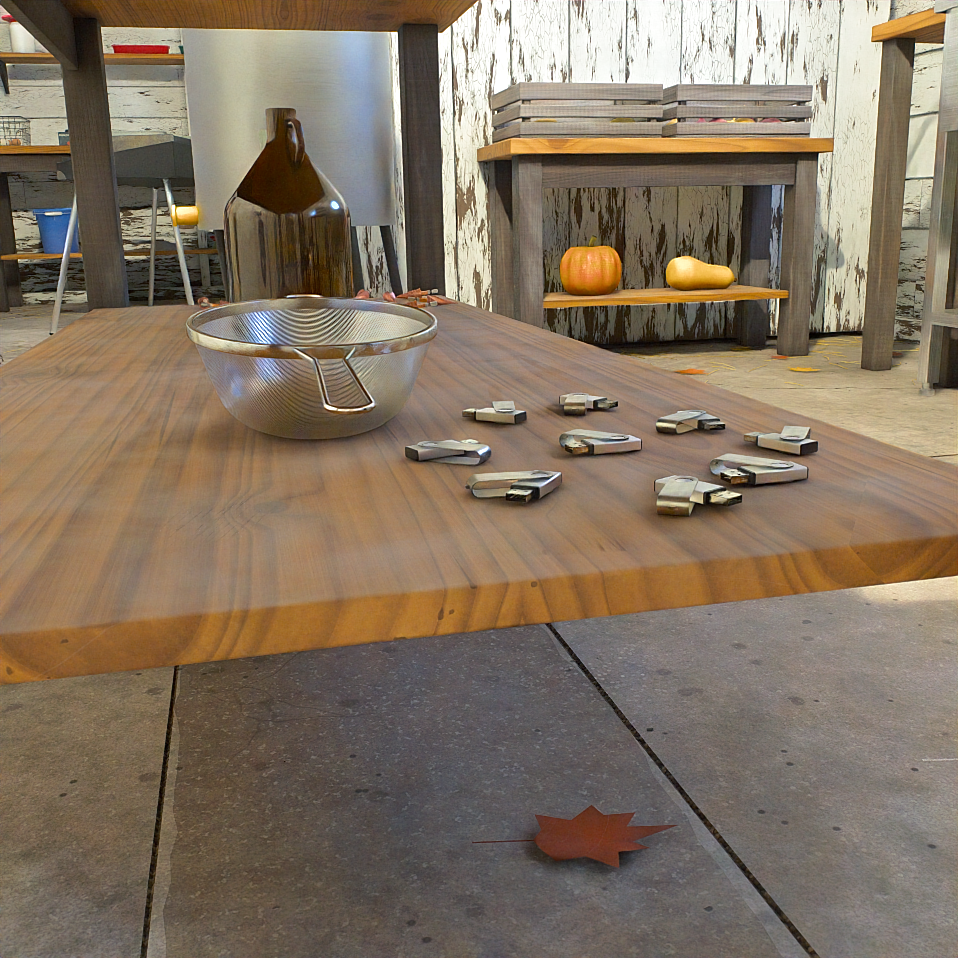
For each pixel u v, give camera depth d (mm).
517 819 755
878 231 2745
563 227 3275
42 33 1503
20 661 393
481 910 656
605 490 574
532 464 639
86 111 1875
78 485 612
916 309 3516
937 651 1023
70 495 589
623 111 2864
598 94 2835
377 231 3186
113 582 443
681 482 548
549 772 818
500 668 1009
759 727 880
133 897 674
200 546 490
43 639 394
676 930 634
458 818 757
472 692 961
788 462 587
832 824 738
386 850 721
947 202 2322
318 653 1055
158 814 772
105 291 1955
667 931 633
